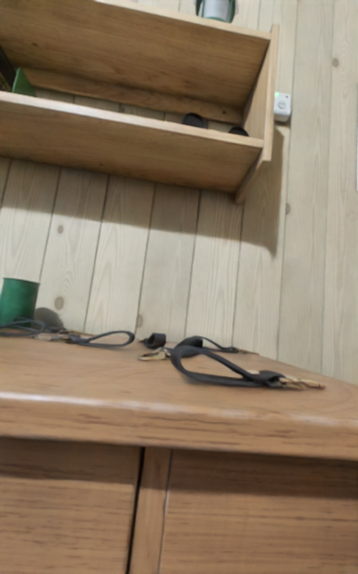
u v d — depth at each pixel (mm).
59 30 635
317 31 884
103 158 668
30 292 563
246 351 546
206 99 780
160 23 596
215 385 204
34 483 156
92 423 136
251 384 211
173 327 704
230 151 589
